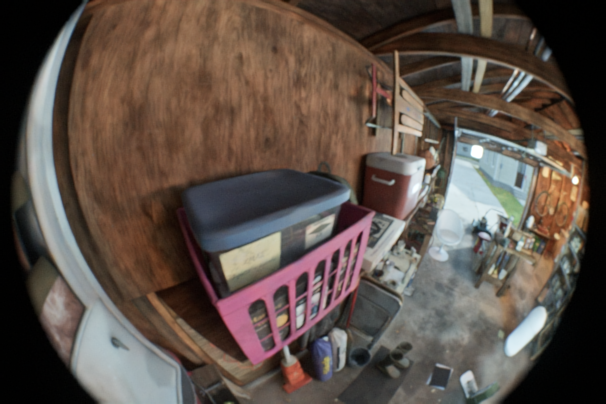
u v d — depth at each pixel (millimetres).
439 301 1666
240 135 470
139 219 329
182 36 258
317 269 327
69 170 187
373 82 557
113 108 214
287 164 614
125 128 254
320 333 974
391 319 1080
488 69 743
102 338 69
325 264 316
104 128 212
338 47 604
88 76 122
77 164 173
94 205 229
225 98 406
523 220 2099
